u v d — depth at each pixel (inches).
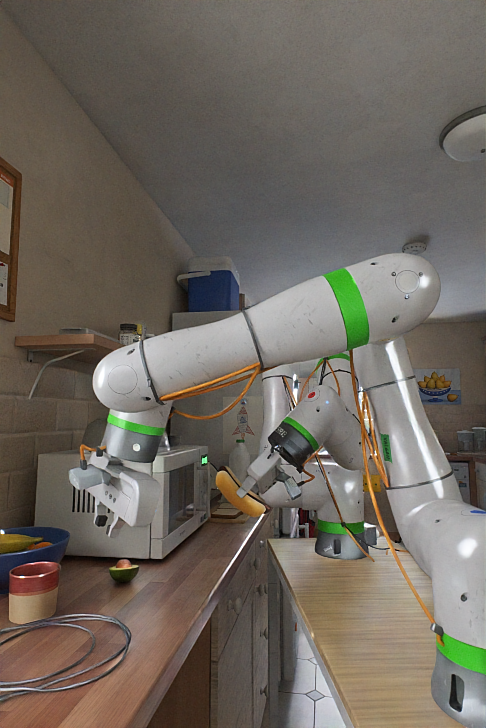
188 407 96.66
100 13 51.00
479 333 207.44
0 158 48.17
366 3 49.80
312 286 26.73
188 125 69.67
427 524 28.78
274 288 155.45
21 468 50.89
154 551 46.02
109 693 24.69
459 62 57.95
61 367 59.35
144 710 24.07
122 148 75.59
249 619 61.71
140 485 30.38
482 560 24.16
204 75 59.74
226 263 102.44
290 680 87.62
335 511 51.99
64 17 51.57
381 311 26.07
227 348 26.64
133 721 22.75
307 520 138.55
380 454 34.24
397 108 66.11
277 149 75.75
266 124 69.42
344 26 52.57
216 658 43.22
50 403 56.31
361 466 44.37
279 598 89.50
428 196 91.86
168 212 98.57
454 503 29.49
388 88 62.18
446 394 206.26
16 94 52.09
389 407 33.08
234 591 51.20
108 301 72.63
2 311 47.80
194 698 43.10
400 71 59.25
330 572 46.64
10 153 50.75
